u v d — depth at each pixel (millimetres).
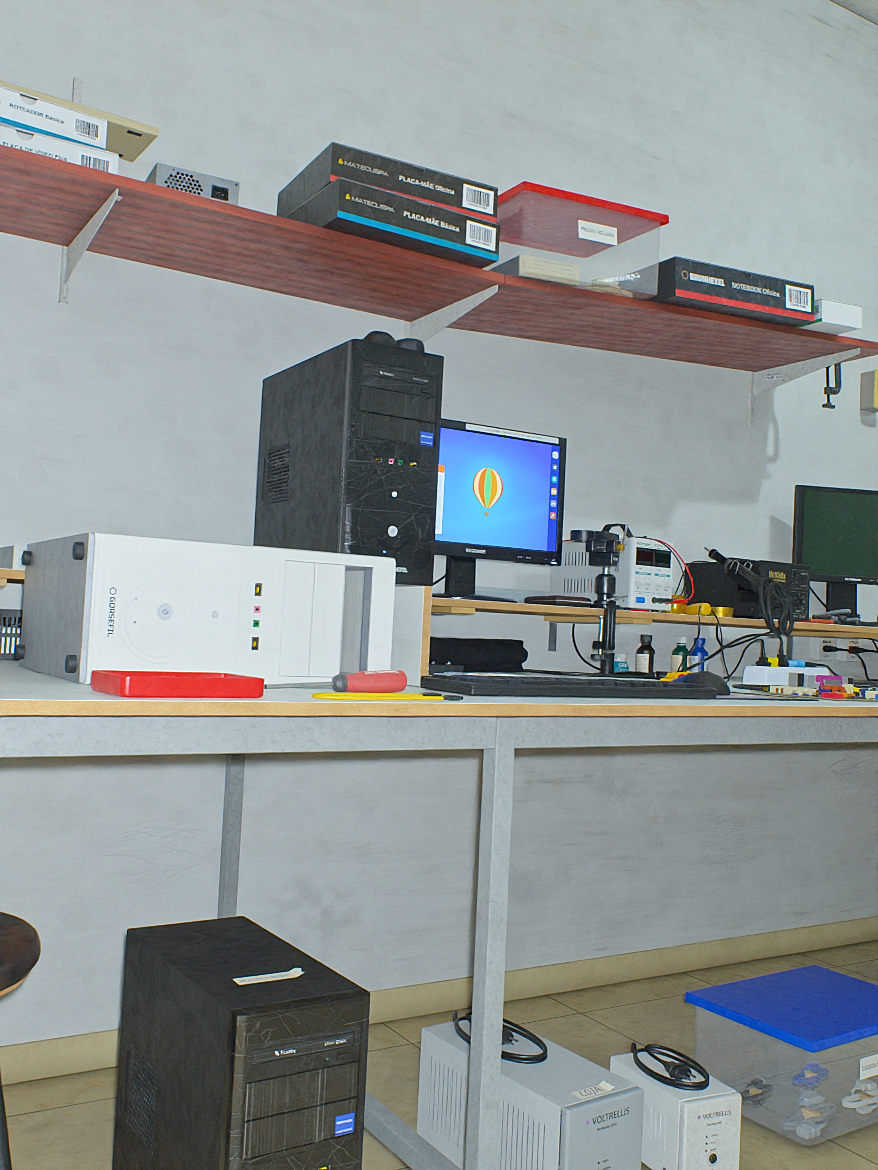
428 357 1875
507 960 2569
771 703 1598
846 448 3243
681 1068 1800
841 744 3208
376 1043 2261
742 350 2751
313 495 1898
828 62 3231
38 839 2021
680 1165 1705
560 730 1449
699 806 2903
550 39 2685
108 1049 2073
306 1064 1278
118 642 1280
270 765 2265
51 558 1455
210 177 1945
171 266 2137
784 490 3099
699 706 1467
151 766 2134
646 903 2799
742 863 2984
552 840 2645
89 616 1287
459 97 2541
